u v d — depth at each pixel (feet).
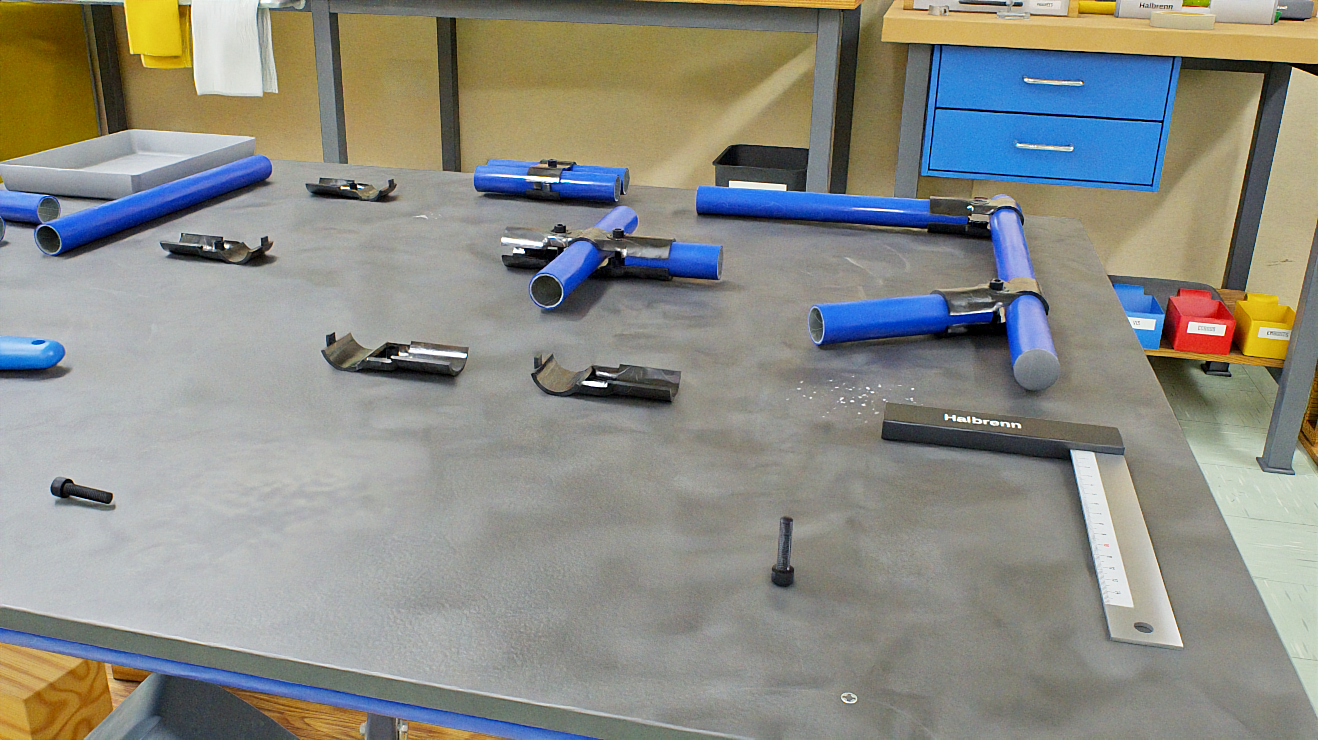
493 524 1.778
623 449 2.043
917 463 2.016
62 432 2.051
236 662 1.465
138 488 1.859
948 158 7.208
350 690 1.436
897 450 2.065
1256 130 8.490
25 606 1.533
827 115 7.178
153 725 2.491
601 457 2.010
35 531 1.720
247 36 7.533
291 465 1.951
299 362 2.403
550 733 1.466
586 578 1.638
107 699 3.606
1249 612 1.590
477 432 2.096
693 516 1.817
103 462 1.943
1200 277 9.232
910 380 2.388
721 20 7.142
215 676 1.570
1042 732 1.341
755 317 2.749
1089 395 2.333
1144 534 1.763
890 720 1.357
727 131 9.718
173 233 3.350
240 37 7.537
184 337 2.528
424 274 3.018
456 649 1.470
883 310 2.558
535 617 1.543
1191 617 1.576
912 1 7.534
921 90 7.166
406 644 1.477
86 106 10.823
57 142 10.503
